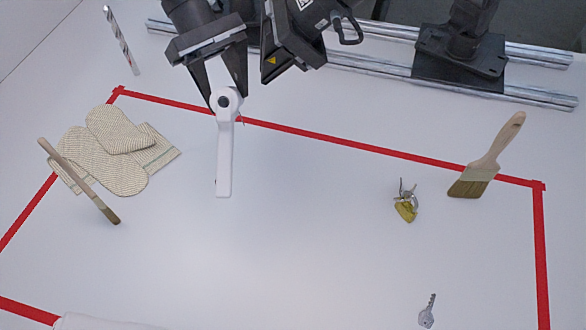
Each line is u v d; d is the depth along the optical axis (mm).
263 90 871
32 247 679
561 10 2396
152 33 993
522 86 814
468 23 726
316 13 440
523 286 618
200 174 752
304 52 456
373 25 938
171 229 690
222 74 903
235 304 615
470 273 632
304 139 792
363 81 878
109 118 833
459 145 772
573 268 632
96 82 900
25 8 925
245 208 708
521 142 772
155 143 780
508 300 607
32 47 965
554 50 870
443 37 882
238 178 744
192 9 502
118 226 696
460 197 708
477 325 588
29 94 884
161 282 638
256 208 708
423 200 707
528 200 701
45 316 614
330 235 675
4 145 805
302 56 461
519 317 593
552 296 609
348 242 666
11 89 894
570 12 2383
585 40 1831
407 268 639
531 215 685
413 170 743
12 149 799
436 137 785
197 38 500
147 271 649
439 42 873
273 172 750
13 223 705
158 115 839
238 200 718
